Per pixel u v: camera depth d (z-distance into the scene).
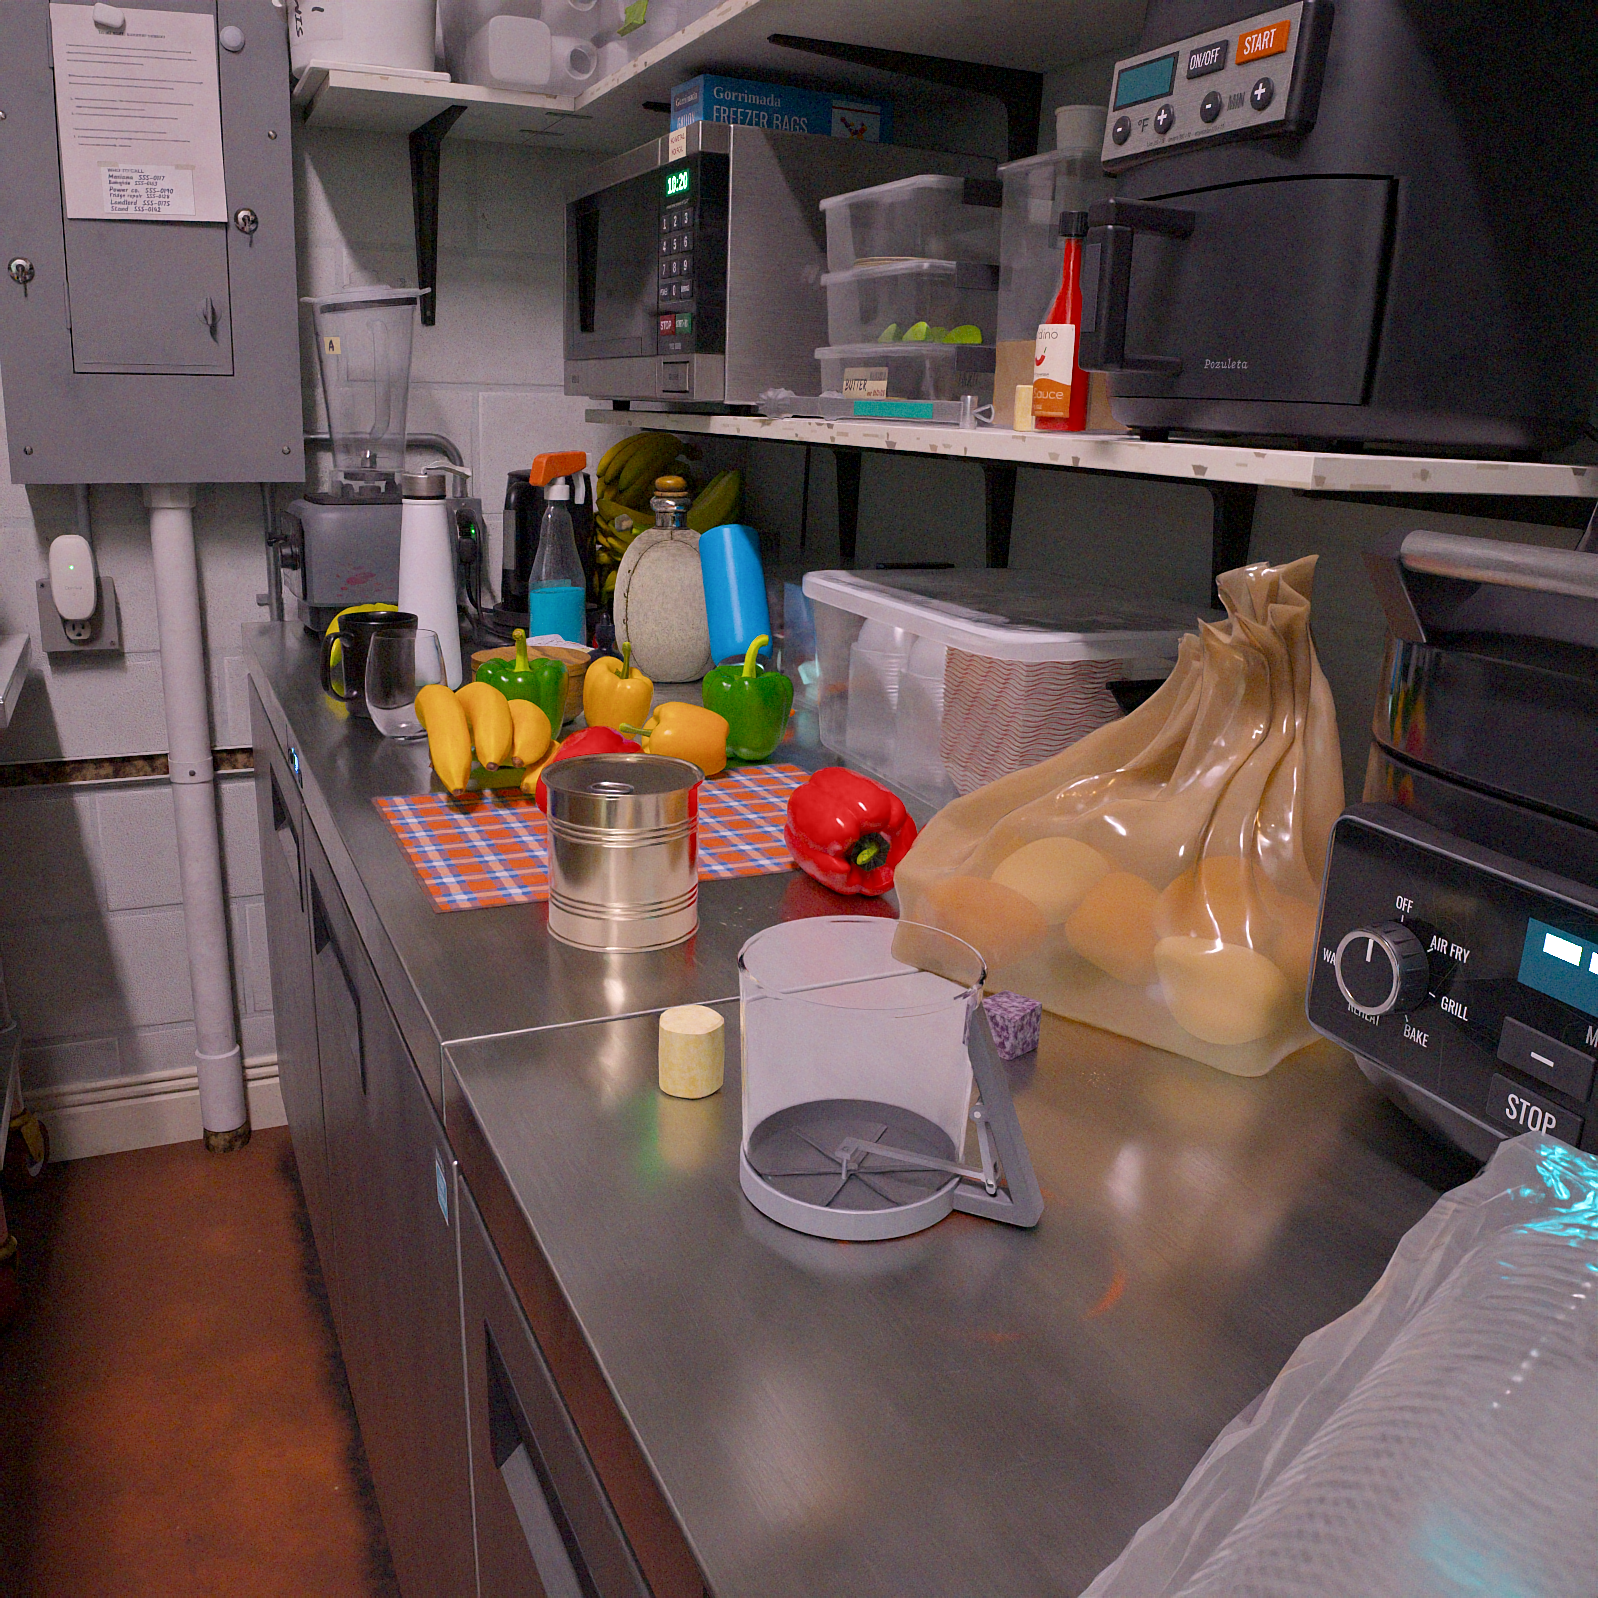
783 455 2.264
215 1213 2.079
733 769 1.332
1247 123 0.813
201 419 1.922
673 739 1.249
